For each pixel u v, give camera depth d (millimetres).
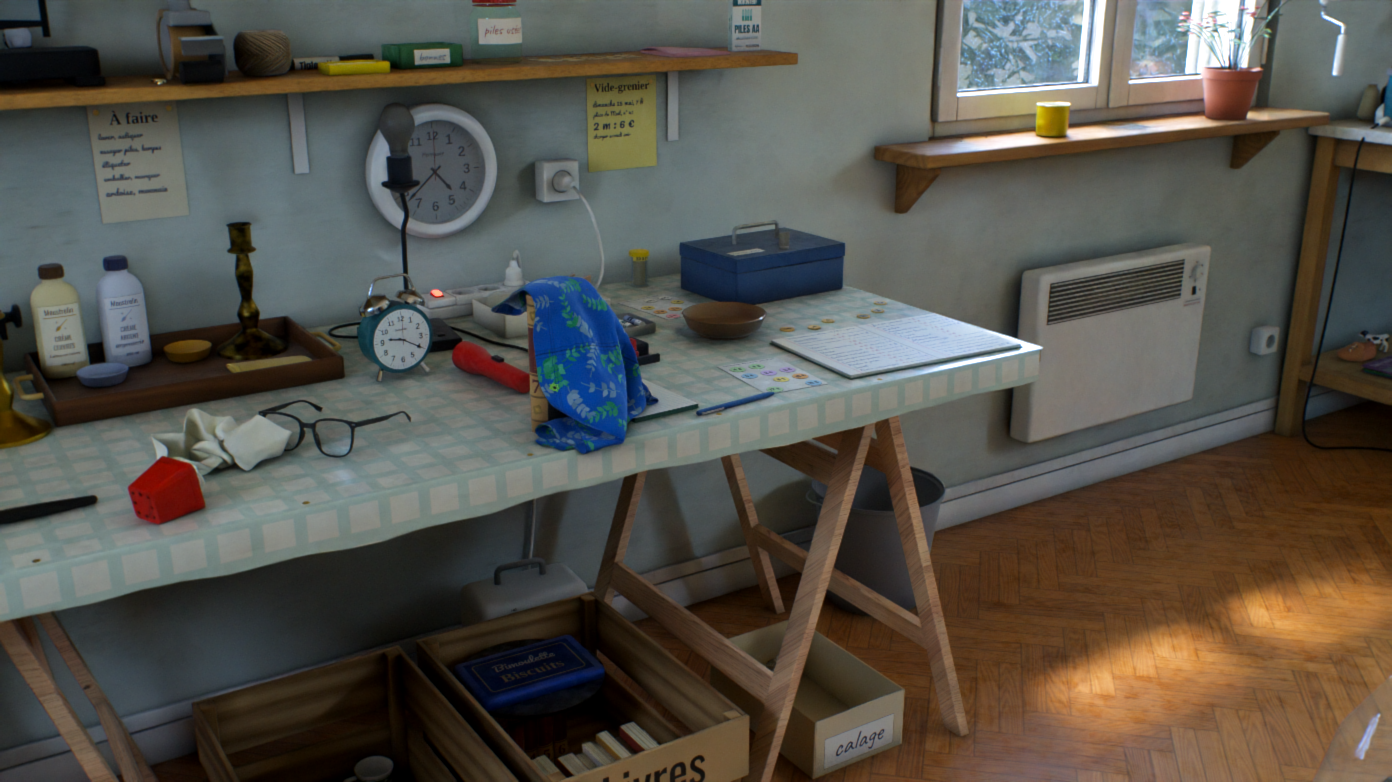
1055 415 3253
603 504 2711
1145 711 2490
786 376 1988
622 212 2550
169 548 1448
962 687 2573
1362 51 3694
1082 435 3481
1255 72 3209
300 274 2244
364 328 1947
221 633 2340
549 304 1702
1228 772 2304
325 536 1543
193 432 1644
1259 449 3792
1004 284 3170
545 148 2426
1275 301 3788
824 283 2470
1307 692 2551
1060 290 3140
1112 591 2956
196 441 1657
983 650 2709
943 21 2868
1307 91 3607
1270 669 2634
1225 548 3166
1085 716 2474
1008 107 3038
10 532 1461
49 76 1821
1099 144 2969
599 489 2695
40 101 1775
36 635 1639
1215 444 3804
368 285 2314
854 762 2335
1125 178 3301
